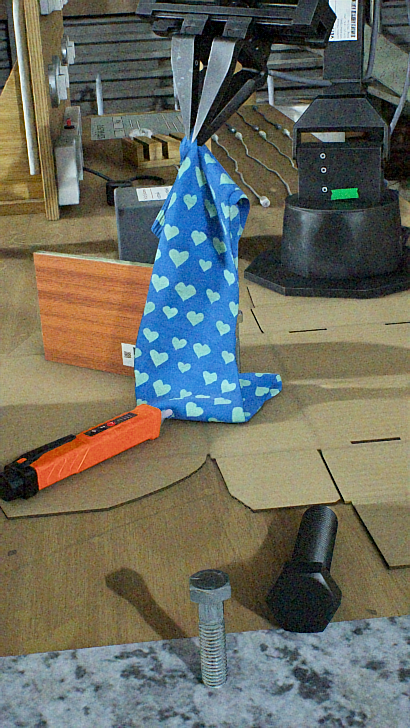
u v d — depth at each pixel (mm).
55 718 497
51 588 605
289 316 1043
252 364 922
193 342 831
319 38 752
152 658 537
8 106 1545
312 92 4994
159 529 663
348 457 739
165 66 4886
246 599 584
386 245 1126
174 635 556
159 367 846
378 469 719
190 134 772
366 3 4860
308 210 1115
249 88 777
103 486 716
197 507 688
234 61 749
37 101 1468
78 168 1644
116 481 722
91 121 2549
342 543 635
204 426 803
